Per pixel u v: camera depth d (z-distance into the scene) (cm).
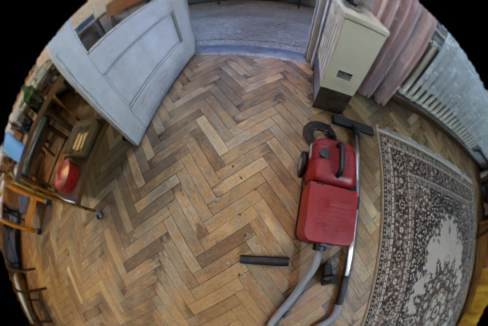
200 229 78.2
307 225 59.4
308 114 91.1
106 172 85.4
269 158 85.2
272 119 90.2
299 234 65.4
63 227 77.7
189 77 99.6
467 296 55.9
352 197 61.3
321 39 74.2
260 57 103.3
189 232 77.9
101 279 71.5
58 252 73.4
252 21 120.2
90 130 62.7
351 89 68.6
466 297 56.0
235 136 88.0
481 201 77.5
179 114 92.2
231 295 71.8
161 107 94.1
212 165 84.7
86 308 65.9
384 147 86.2
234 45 107.2
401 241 74.3
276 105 92.4
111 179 84.3
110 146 89.4
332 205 60.6
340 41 45.8
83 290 68.8
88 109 100.1
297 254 75.5
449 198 78.8
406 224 76.2
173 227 78.4
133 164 85.9
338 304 65.9
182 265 74.6
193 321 68.6
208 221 79.0
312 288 71.9
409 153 85.8
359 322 66.5
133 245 76.4
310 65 101.6
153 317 68.3
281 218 79.0
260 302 70.9
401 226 76.1
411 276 69.4
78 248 75.0
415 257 71.7
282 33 113.2
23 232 74.3
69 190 60.3
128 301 69.6
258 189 81.9
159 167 85.1
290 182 82.5
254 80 97.2
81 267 72.3
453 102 52.5
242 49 105.5
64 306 63.4
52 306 60.6
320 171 62.6
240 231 77.9
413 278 69.0
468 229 72.1
